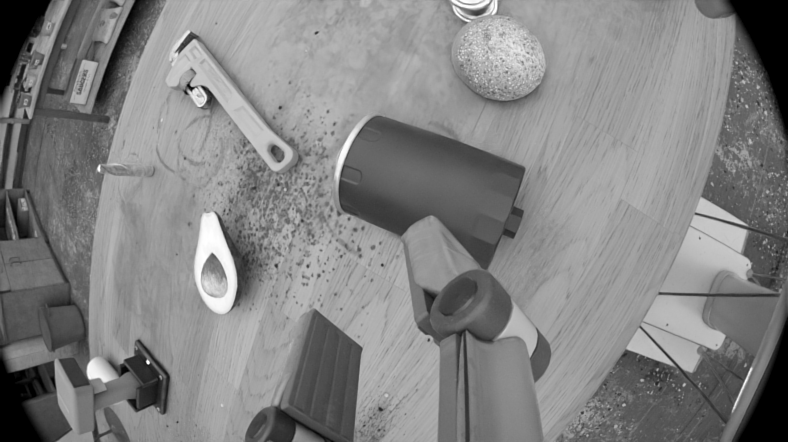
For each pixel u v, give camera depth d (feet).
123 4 5.279
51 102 8.378
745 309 1.711
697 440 2.857
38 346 6.394
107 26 5.221
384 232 1.037
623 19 0.757
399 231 0.813
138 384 1.368
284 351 1.183
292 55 1.111
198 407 1.396
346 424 0.313
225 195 1.231
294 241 1.138
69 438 1.315
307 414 0.288
